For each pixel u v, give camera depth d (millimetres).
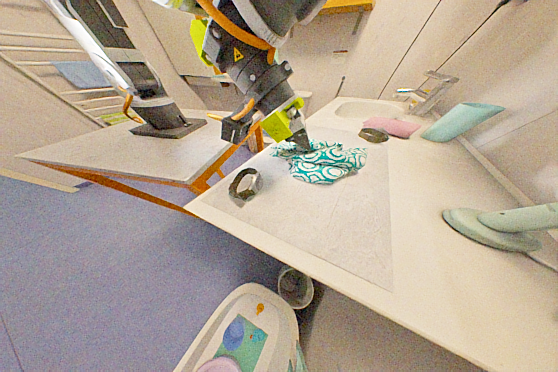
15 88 769
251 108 160
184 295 660
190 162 226
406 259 134
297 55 957
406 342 224
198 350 455
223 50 115
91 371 497
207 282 700
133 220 966
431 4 602
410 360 208
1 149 823
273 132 123
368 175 231
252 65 121
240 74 129
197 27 111
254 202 184
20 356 520
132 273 726
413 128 317
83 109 985
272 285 693
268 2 84
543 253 139
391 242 146
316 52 901
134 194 419
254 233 152
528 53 311
